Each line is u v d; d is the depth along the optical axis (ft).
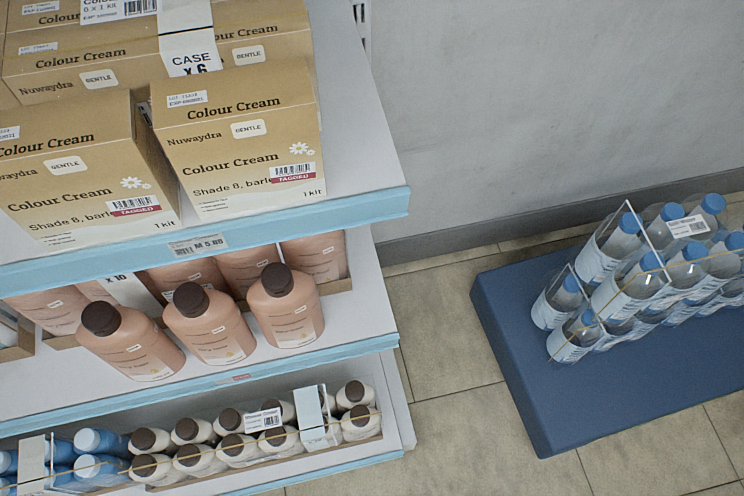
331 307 2.623
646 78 3.277
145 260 1.613
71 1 1.430
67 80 1.359
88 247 1.547
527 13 2.630
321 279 2.495
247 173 1.453
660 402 3.752
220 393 3.679
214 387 2.551
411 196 3.815
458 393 4.169
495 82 3.000
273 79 1.313
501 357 4.123
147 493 3.404
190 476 3.448
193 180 1.429
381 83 2.808
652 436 4.031
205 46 1.357
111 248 1.524
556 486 3.879
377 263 2.727
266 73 1.322
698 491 3.868
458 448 3.992
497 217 4.385
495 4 2.539
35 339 2.551
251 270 2.276
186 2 1.425
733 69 3.399
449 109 3.107
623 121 3.616
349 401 3.221
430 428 4.055
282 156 1.424
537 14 2.650
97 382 2.462
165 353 2.284
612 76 3.187
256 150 1.382
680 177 4.519
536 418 3.747
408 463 3.946
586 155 3.879
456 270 4.628
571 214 4.586
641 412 3.722
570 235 4.779
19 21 1.397
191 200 1.501
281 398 3.664
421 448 3.992
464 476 3.908
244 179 1.472
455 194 3.928
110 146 1.242
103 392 2.442
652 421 3.935
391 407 3.639
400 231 4.215
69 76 1.351
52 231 1.461
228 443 3.027
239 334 2.277
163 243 1.538
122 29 1.385
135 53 1.348
